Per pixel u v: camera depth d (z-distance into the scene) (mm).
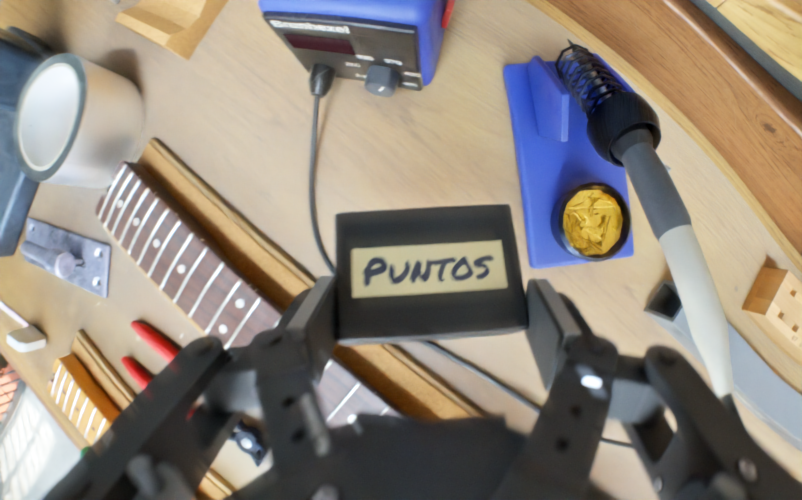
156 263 242
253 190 271
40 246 270
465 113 252
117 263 288
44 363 310
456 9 249
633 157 147
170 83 276
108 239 289
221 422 86
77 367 276
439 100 253
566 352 90
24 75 244
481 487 52
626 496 248
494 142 251
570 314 100
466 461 57
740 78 158
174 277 241
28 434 1438
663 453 69
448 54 251
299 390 67
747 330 232
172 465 63
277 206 269
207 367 80
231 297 237
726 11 126
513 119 239
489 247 131
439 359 261
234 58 269
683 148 235
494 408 258
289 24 175
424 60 203
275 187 269
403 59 196
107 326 293
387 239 132
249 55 267
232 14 268
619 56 237
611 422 248
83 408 260
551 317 99
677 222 125
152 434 59
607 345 83
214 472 284
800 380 226
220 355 86
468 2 248
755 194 223
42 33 296
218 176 273
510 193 251
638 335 244
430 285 126
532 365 254
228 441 283
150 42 278
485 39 248
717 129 211
